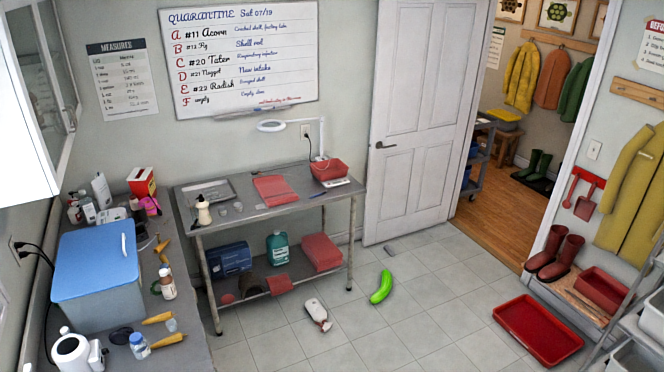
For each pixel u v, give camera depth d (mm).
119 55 1920
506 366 2284
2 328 1112
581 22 3499
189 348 1353
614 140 2050
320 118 2512
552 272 2312
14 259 1386
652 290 1965
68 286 1298
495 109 4611
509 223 3606
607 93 2021
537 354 2292
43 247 1674
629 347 2032
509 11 4218
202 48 2078
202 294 2814
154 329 1422
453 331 2528
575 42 3600
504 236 3430
